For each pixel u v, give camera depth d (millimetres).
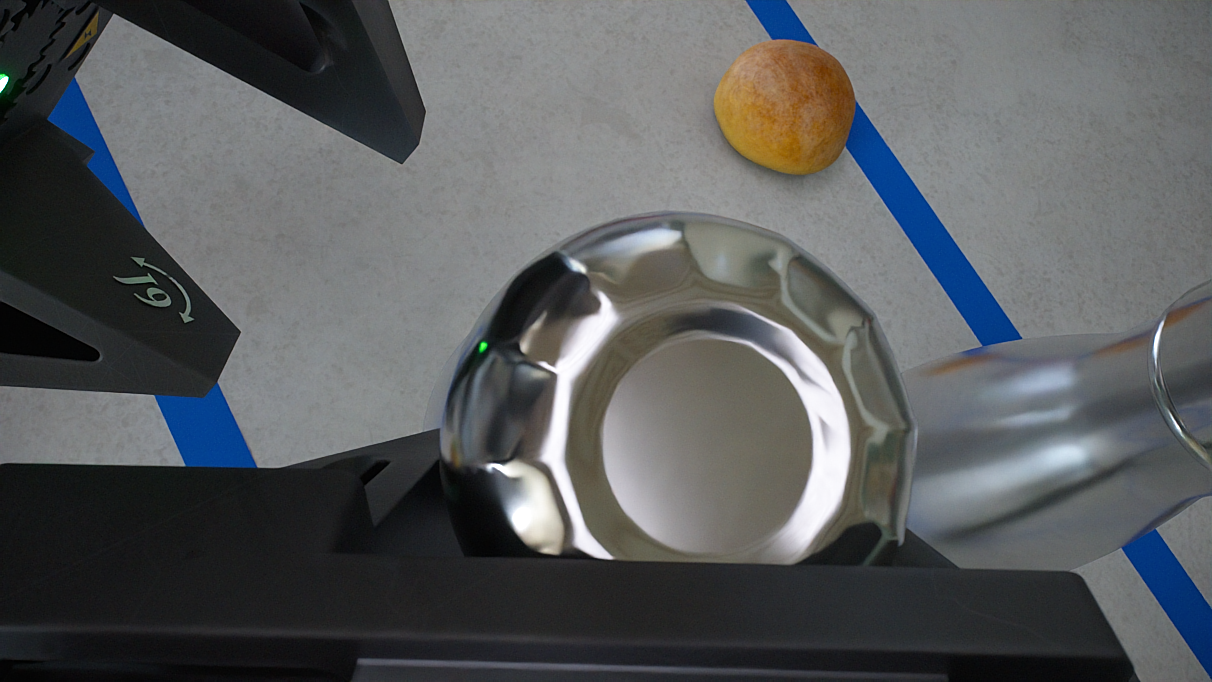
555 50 436
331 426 350
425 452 99
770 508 62
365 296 372
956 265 439
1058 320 440
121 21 393
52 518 63
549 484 60
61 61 130
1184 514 415
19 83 120
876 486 63
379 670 55
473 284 383
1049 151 478
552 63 433
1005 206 459
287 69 97
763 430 63
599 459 61
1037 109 488
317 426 349
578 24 444
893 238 437
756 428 63
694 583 57
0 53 103
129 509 64
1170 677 385
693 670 54
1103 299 450
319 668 56
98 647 56
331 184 386
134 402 338
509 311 66
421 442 104
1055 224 461
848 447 62
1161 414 153
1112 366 167
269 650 55
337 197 385
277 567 59
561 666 55
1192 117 510
